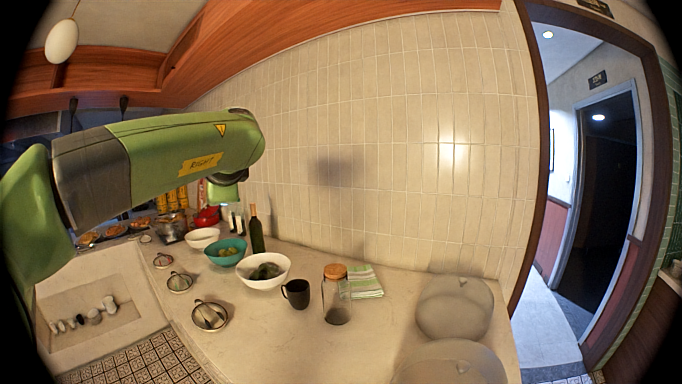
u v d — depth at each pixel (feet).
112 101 2.987
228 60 3.336
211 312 1.760
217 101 4.699
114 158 0.204
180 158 0.383
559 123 4.882
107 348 1.518
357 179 3.119
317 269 3.006
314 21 2.499
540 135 1.810
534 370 2.122
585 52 2.203
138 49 2.767
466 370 0.763
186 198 6.478
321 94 3.182
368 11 2.268
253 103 3.976
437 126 2.475
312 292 2.421
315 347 1.534
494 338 1.342
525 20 1.498
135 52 2.743
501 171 2.164
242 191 4.543
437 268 2.730
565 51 2.742
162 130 0.316
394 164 2.824
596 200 5.262
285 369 1.245
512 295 2.178
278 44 3.097
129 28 1.864
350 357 1.425
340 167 3.222
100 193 0.193
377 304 2.177
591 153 5.219
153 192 0.352
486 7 1.668
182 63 2.927
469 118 2.262
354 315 2.001
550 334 2.869
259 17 2.184
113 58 2.353
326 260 3.301
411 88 2.534
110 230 3.048
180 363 2.639
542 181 1.876
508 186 2.141
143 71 3.622
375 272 2.906
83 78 1.729
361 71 2.810
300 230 3.824
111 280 2.801
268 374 1.163
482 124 2.191
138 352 2.244
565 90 4.024
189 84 3.993
